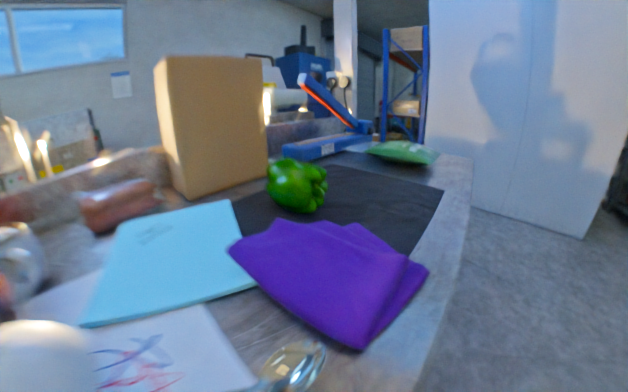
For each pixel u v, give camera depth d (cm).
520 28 108.1
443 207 33.4
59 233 24.7
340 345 13.7
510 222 163.2
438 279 19.0
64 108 126.6
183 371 10.8
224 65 33.9
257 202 36.6
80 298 14.2
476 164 182.4
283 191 28.8
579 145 106.3
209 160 38.0
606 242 106.7
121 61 157.7
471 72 155.0
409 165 53.0
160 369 10.5
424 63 182.9
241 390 9.7
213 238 25.3
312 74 54.6
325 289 16.7
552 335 60.2
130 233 24.9
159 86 32.4
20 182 77.4
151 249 22.4
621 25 52.5
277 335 14.6
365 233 27.0
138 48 166.4
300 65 290.6
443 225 28.3
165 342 12.6
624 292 60.4
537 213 149.2
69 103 129.3
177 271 19.5
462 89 167.2
